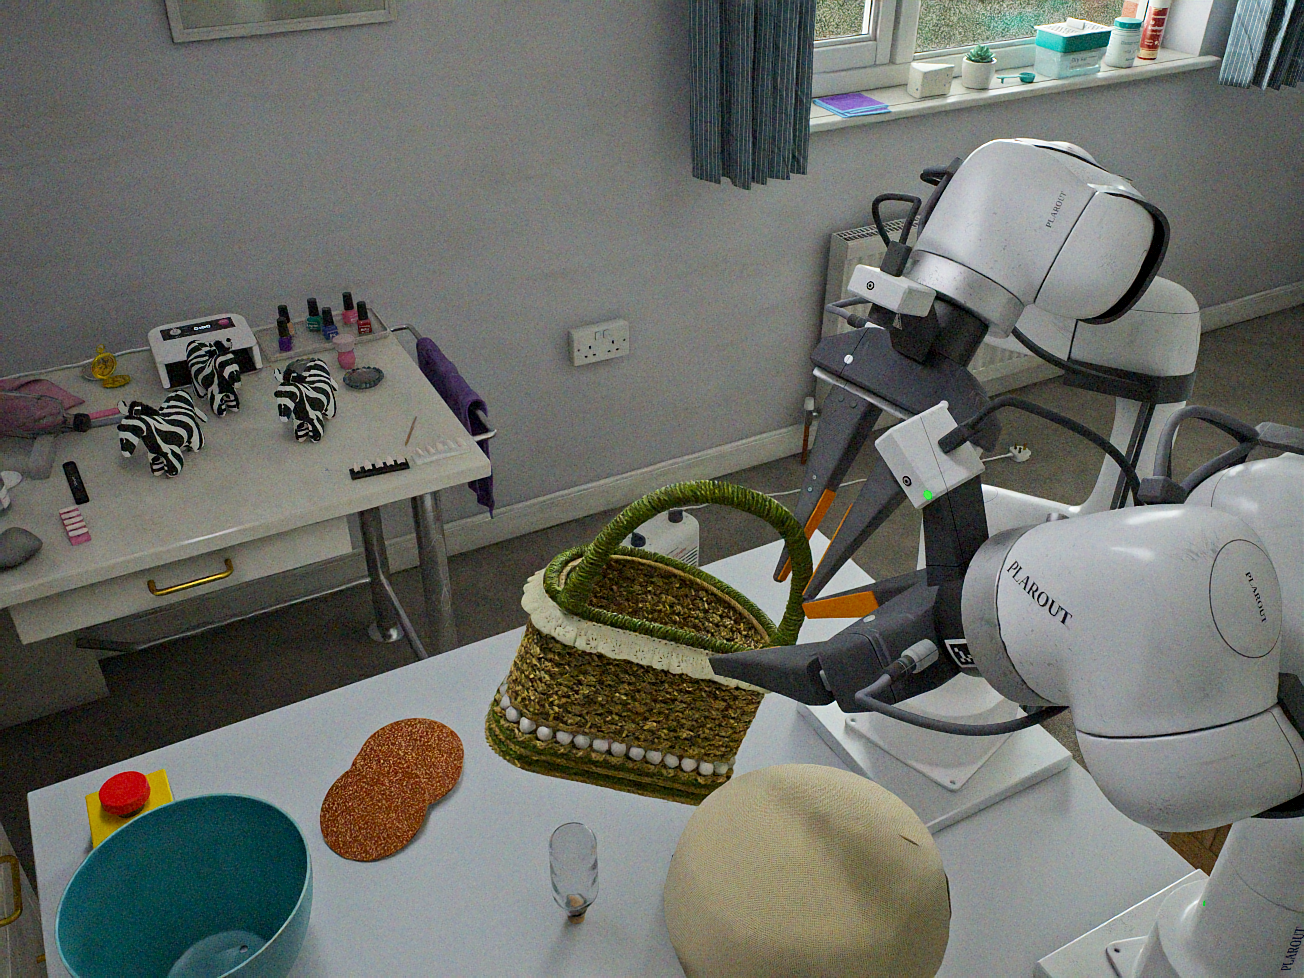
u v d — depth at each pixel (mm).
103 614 1667
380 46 2161
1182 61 3170
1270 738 410
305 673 2497
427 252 2418
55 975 927
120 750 2309
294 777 1101
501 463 2790
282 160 2182
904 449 495
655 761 771
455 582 2761
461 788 1091
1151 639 406
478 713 1173
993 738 1095
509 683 774
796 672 534
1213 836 2016
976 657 476
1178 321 856
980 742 1077
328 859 1023
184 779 1098
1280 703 418
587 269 2626
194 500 1712
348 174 2255
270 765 1113
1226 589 402
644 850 1033
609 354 2736
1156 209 691
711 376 2968
